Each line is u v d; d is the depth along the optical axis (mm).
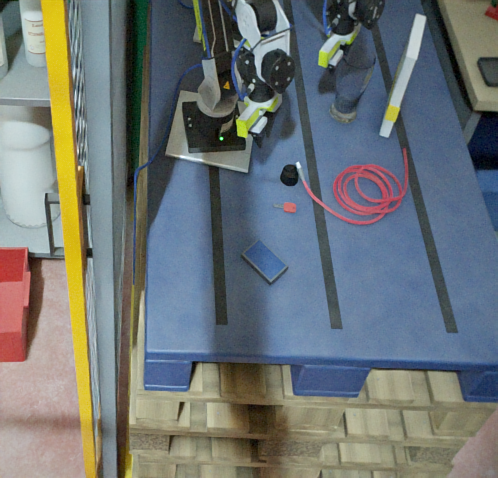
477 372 1461
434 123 1781
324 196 1642
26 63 2096
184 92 1810
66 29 921
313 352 1417
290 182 1650
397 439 1655
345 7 1580
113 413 1750
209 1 1548
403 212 1620
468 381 1500
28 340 2423
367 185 1663
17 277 2531
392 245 1568
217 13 1561
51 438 2232
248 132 1489
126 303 2512
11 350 2322
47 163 2389
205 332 1437
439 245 1570
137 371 1551
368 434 1637
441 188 1662
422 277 1522
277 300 1482
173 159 1696
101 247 1298
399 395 1530
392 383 1546
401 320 1462
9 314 2473
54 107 1007
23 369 2362
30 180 2399
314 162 1699
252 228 1586
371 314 1468
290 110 1797
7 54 2116
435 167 1698
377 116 1791
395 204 1633
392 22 1999
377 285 1508
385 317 1465
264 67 1380
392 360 1414
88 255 1344
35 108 2201
